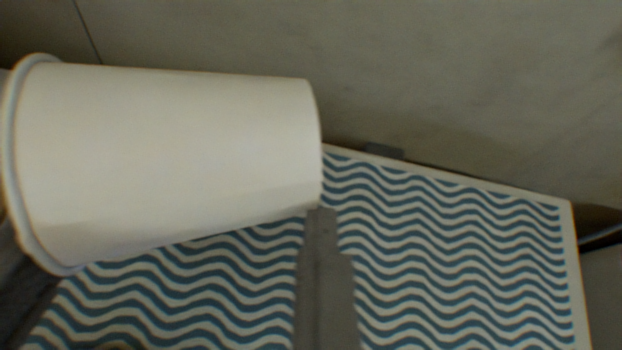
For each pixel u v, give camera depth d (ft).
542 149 1.722
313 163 0.447
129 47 1.549
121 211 0.400
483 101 1.504
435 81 1.448
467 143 1.772
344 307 0.335
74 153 0.376
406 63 1.390
